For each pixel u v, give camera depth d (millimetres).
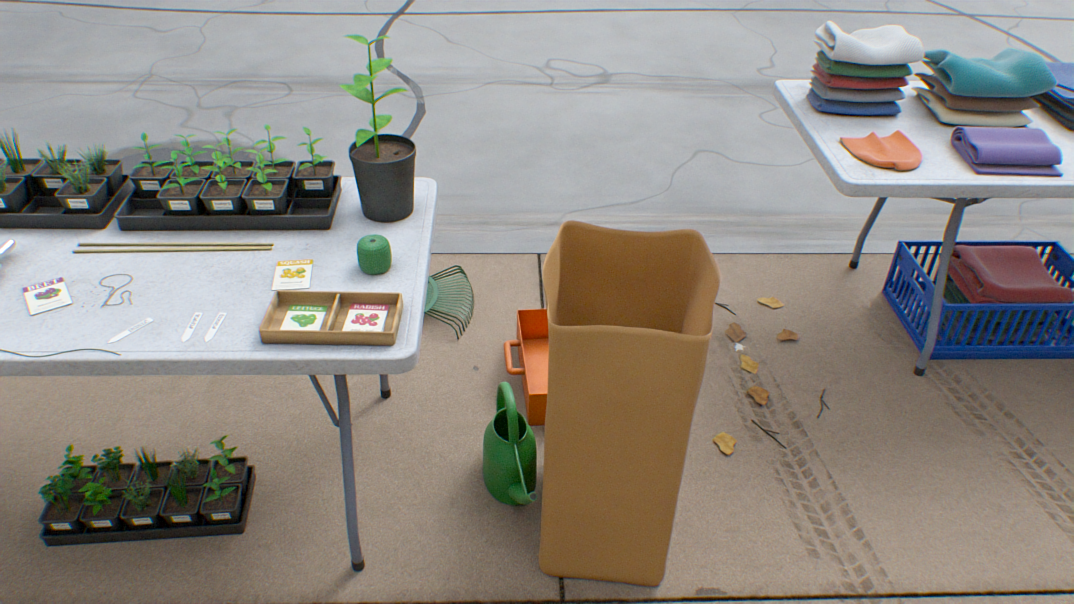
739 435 2524
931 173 2328
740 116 4442
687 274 2020
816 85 2676
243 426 2510
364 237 1860
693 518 2266
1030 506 2322
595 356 1681
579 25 5600
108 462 2168
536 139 4160
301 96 4535
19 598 2022
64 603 2014
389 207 2021
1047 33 5696
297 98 4512
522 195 3695
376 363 1644
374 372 1657
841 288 3165
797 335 2917
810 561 2160
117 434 2472
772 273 3238
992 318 2799
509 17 5706
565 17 5732
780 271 3250
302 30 5405
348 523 2018
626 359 1675
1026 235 3512
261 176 2002
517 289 3115
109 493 2132
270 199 1968
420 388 2664
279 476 2355
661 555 2008
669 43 5349
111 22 5463
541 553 2065
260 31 5374
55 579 2067
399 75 4808
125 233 1986
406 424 2532
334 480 2347
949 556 2181
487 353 2811
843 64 2560
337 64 4930
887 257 3349
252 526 2213
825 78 2616
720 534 2224
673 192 3747
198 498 2188
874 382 2733
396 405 2598
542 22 5634
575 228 1974
